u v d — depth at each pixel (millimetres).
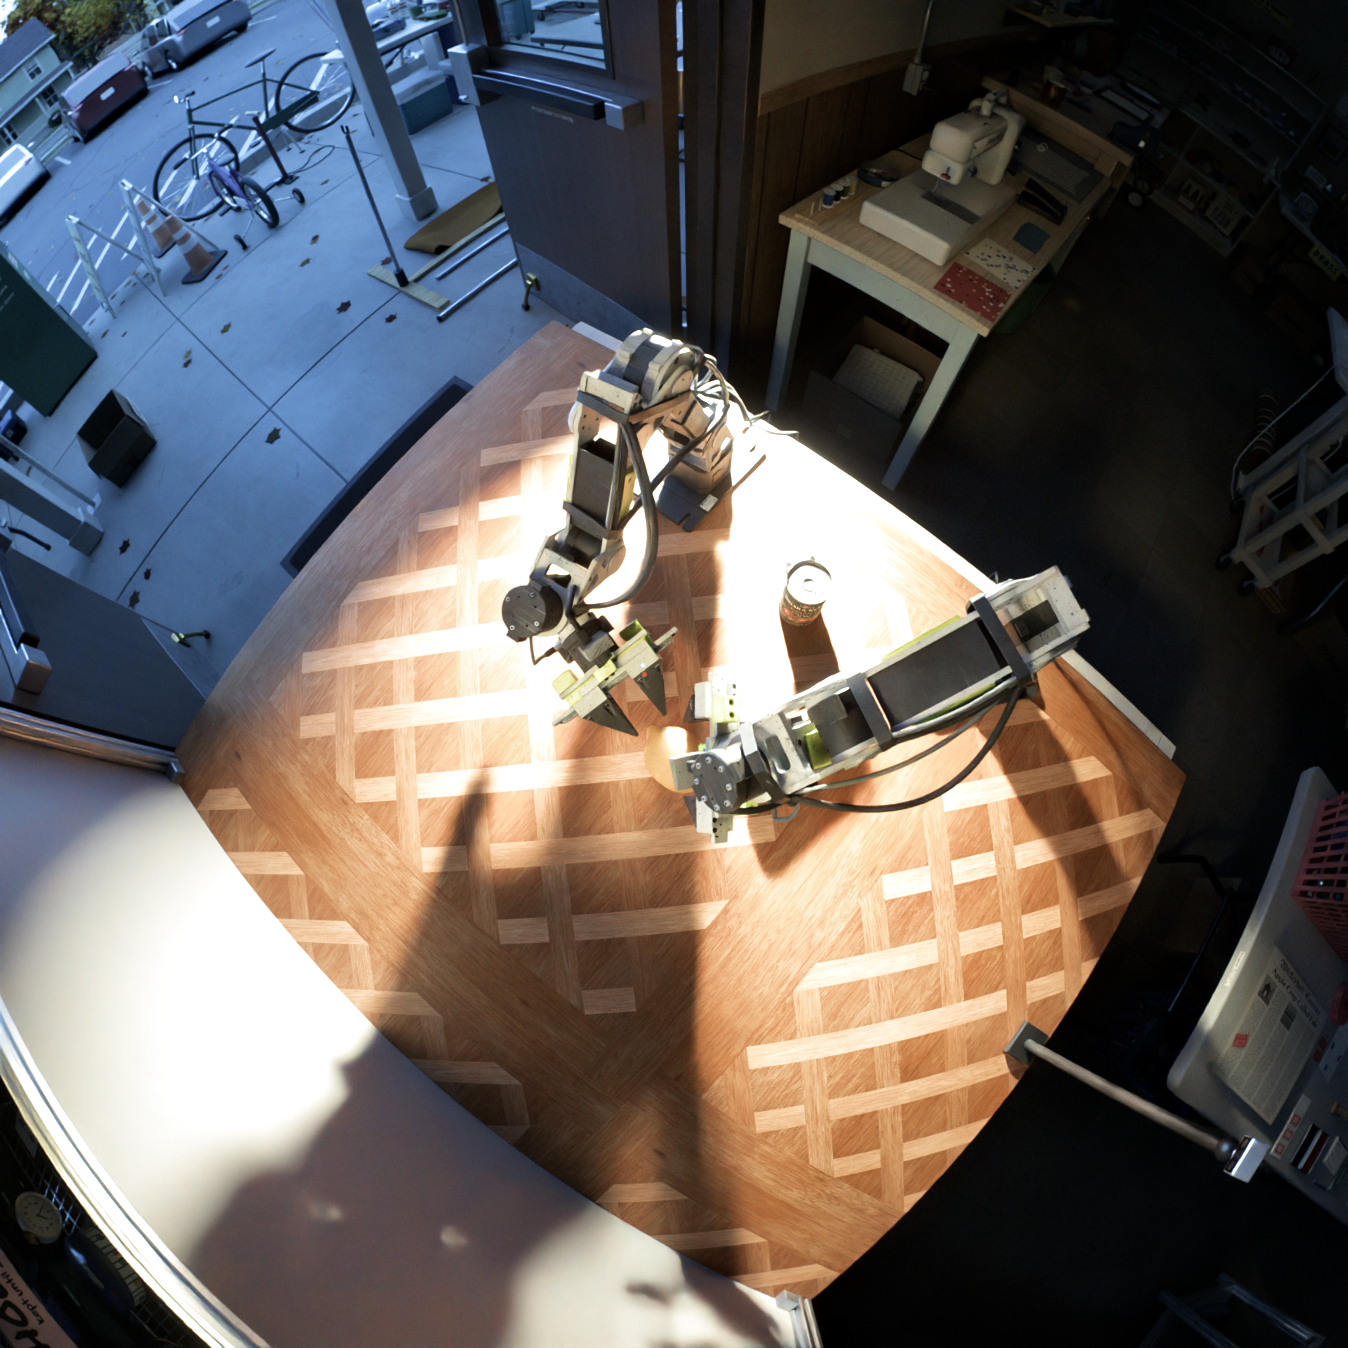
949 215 1036
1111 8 1229
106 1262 354
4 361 1554
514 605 695
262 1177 371
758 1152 737
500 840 857
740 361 1652
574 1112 756
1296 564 1356
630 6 649
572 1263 546
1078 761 870
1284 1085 635
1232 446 1863
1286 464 1401
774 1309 624
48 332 1732
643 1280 579
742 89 777
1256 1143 272
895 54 910
